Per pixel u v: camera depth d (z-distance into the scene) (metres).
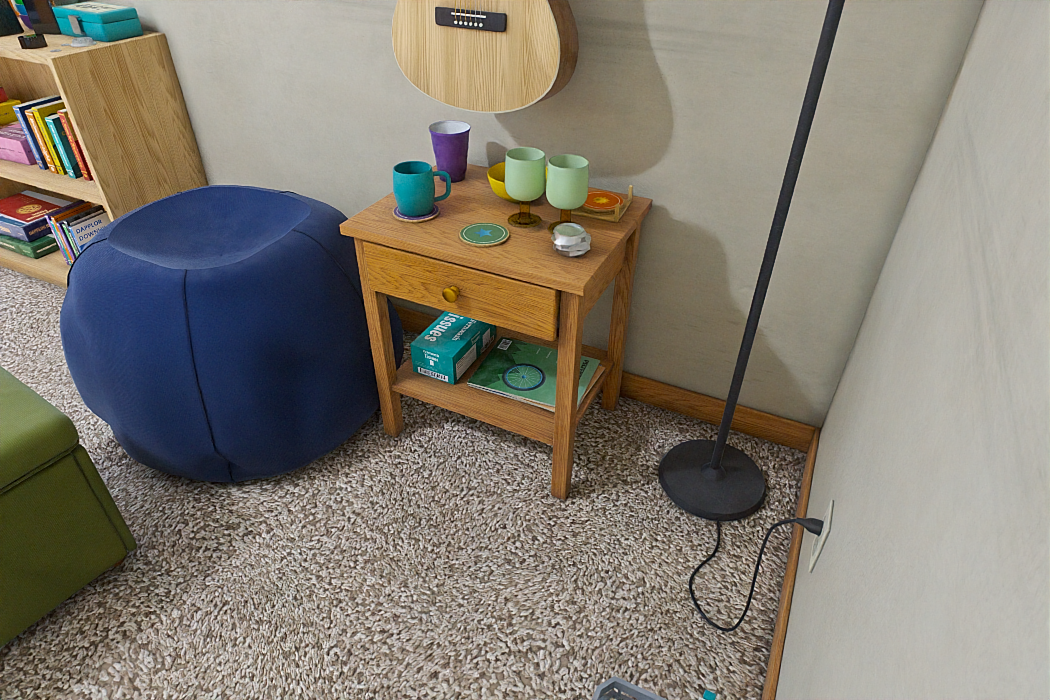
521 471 1.614
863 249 1.356
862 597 0.709
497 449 1.674
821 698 0.762
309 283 1.459
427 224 1.355
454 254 1.258
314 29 1.649
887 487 0.743
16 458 1.108
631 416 1.779
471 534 1.462
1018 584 0.365
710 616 1.308
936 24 1.108
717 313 1.583
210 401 1.385
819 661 0.833
